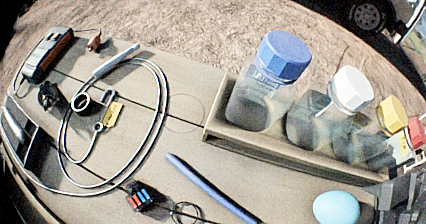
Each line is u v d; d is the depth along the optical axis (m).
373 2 1.631
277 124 0.230
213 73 0.307
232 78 0.250
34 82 0.200
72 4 1.237
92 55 0.271
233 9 1.566
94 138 0.205
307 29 1.730
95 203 0.169
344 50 1.751
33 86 0.205
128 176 0.197
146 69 0.282
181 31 1.241
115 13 1.230
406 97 1.836
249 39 1.359
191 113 0.261
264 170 0.243
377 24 1.883
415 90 2.224
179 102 0.266
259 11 1.663
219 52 1.205
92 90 0.239
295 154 0.214
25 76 0.187
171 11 1.357
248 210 0.212
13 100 0.151
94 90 0.240
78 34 0.290
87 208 0.161
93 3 1.276
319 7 2.321
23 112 0.156
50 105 0.189
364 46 2.085
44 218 0.112
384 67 1.992
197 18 1.365
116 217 0.169
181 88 0.278
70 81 0.235
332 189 0.249
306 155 0.217
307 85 1.251
